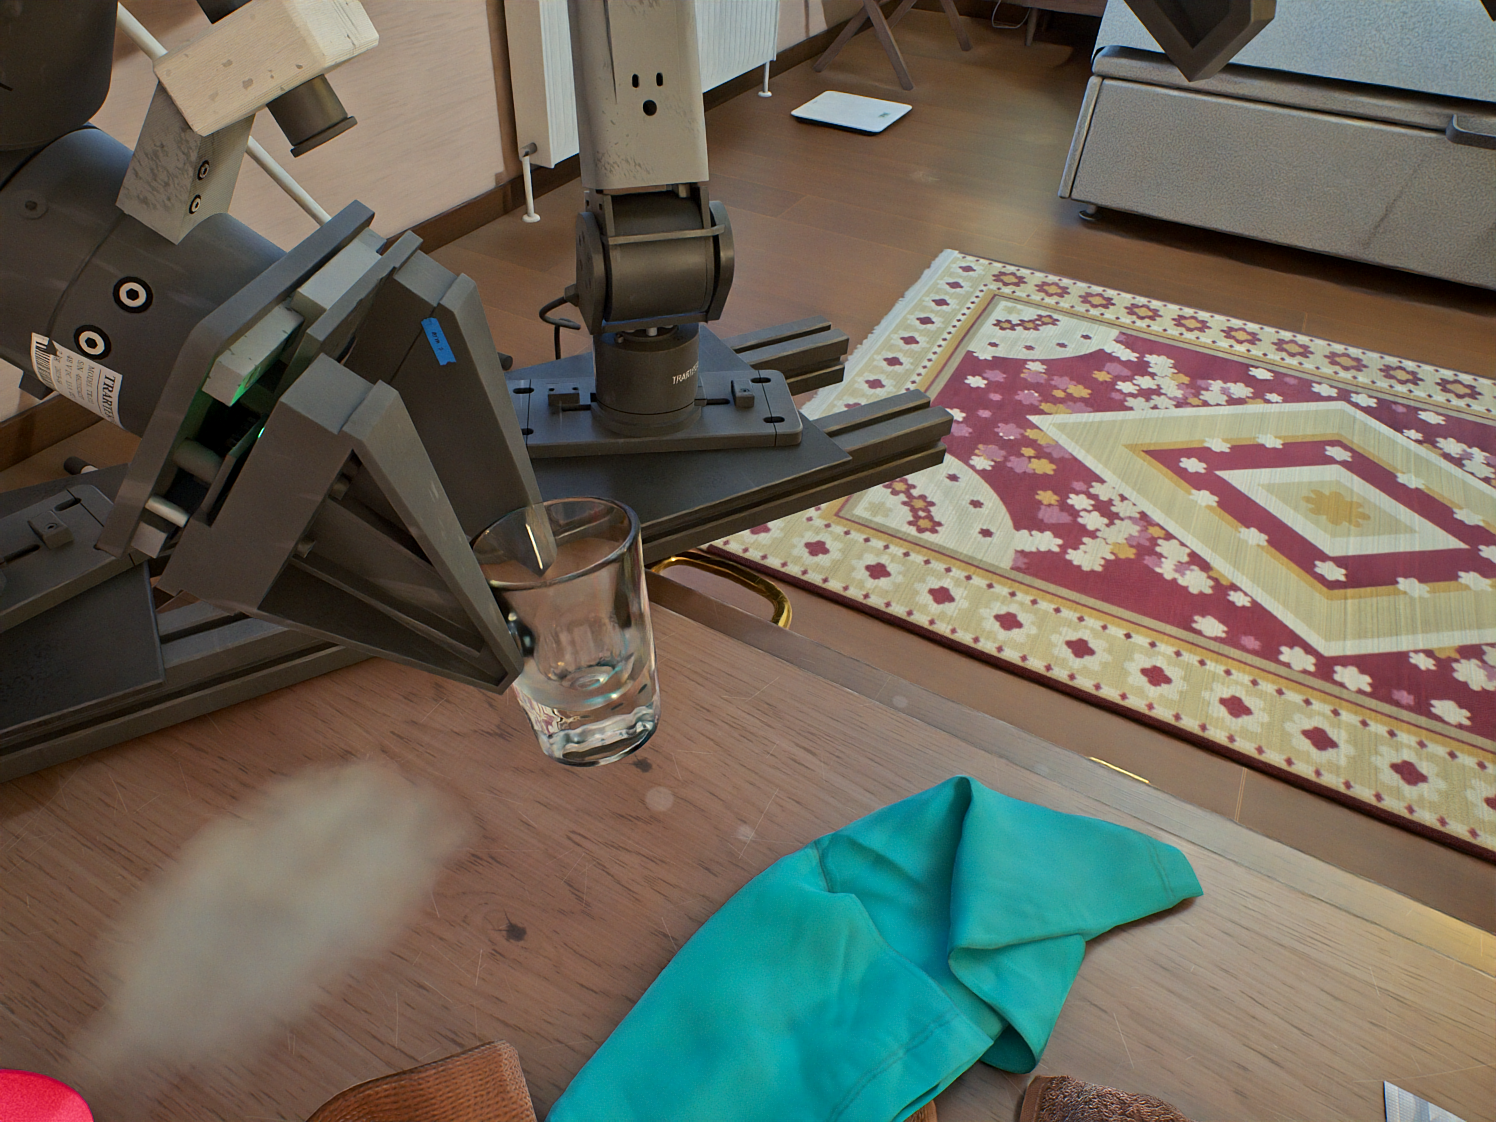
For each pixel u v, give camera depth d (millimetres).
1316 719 1173
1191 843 432
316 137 212
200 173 217
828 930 377
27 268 213
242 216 1733
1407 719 1179
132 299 218
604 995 375
